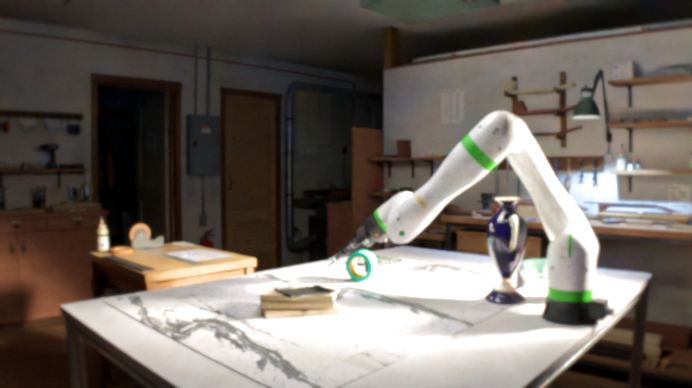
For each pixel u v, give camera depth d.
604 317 1.309
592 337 1.359
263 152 5.926
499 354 1.136
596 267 3.340
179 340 1.221
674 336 2.761
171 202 5.132
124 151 7.139
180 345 1.193
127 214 6.561
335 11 4.100
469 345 1.205
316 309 1.463
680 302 2.953
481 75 3.922
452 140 4.128
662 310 3.031
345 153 6.911
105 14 3.940
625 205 2.975
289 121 6.039
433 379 1.007
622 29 3.176
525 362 1.079
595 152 3.330
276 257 6.095
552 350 1.145
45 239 3.616
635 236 2.556
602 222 2.780
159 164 5.272
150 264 2.144
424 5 2.703
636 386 1.915
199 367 1.060
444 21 4.359
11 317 3.423
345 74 6.872
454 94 4.096
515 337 1.251
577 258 1.322
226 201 5.557
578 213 1.524
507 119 1.420
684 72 2.904
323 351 1.169
